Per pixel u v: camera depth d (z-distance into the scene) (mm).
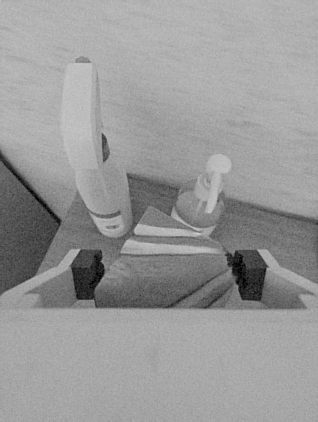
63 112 166
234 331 57
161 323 59
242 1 184
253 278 98
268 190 390
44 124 377
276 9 183
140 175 443
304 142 287
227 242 380
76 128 165
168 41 222
